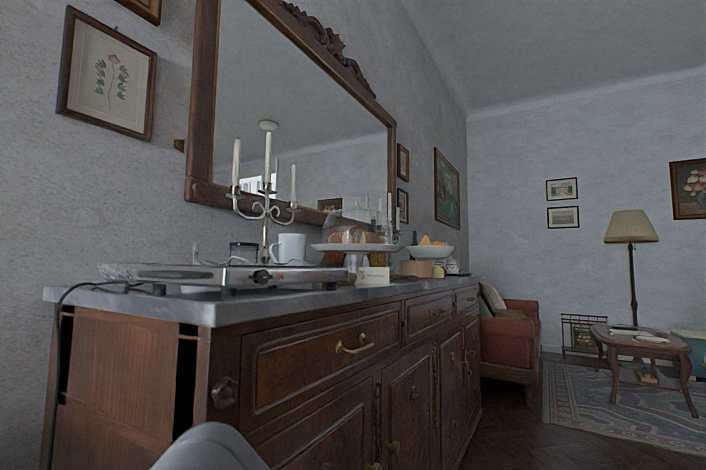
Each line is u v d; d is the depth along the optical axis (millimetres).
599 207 3781
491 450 1771
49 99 691
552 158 4058
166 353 474
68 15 711
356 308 764
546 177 4073
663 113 3572
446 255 1620
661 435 1944
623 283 3615
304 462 579
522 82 3818
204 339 436
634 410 2286
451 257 2076
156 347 488
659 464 1663
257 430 495
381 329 866
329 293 619
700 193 3367
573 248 3871
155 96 882
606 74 3641
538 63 3462
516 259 4159
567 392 2605
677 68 3494
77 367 603
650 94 3641
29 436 646
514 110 4319
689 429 2022
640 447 1820
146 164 856
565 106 4037
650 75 3613
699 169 3387
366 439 783
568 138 3992
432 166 3106
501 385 2758
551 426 2050
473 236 4442
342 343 700
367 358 793
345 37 1774
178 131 935
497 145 4391
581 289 3798
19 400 635
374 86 2067
